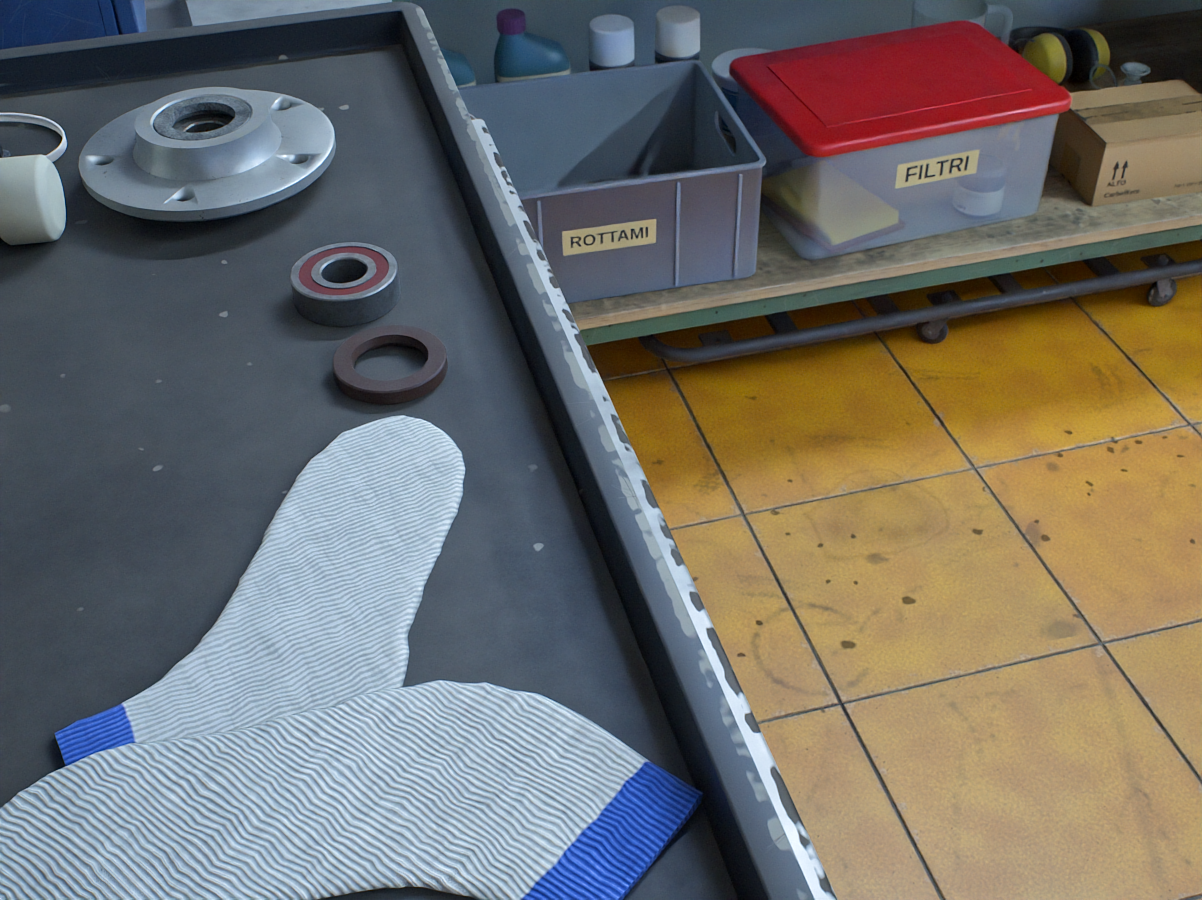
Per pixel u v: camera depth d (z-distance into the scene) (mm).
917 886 1487
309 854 417
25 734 456
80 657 481
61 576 510
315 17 825
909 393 2116
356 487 539
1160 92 2076
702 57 2383
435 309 634
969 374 2149
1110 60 2384
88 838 418
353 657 473
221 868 411
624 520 499
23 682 473
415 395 583
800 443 2032
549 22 2273
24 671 477
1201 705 1663
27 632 490
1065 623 1763
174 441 567
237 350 613
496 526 527
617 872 411
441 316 630
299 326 626
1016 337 2218
